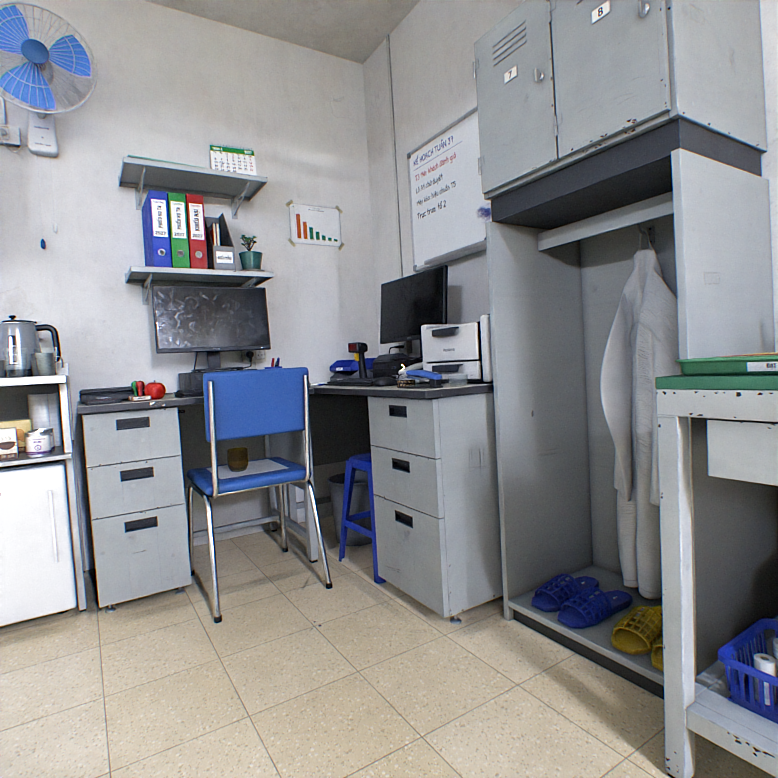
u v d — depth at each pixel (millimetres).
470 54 2152
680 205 1042
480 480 1598
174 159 2378
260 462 2102
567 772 981
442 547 1520
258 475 1845
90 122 2192
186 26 2401
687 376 890
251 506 2580
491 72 1447
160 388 1866
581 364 1754
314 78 2756
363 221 2923
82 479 2183
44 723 1202
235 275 2240
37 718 1222
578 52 1200
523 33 1337
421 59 2443
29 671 1428
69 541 1725
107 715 1224
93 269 2203
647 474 1468
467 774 992
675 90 1032
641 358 1499
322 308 2787
